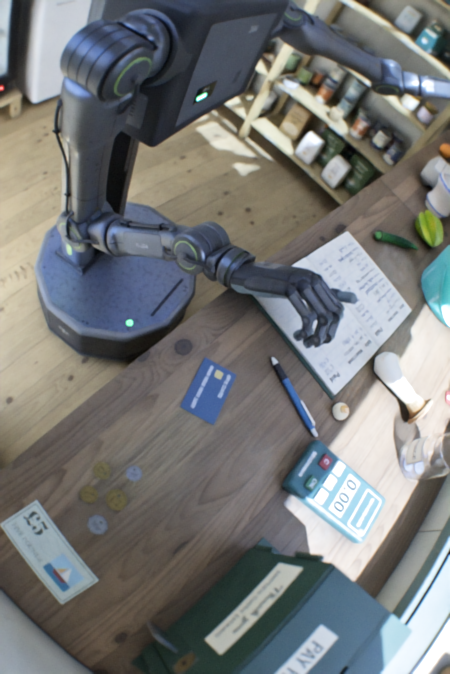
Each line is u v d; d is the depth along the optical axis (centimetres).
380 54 157.5
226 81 67.2
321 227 78.9
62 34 148.8
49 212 161.0
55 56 160.2
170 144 202.0
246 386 59.2
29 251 150.8
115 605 40.6
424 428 67.5
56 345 140.3
